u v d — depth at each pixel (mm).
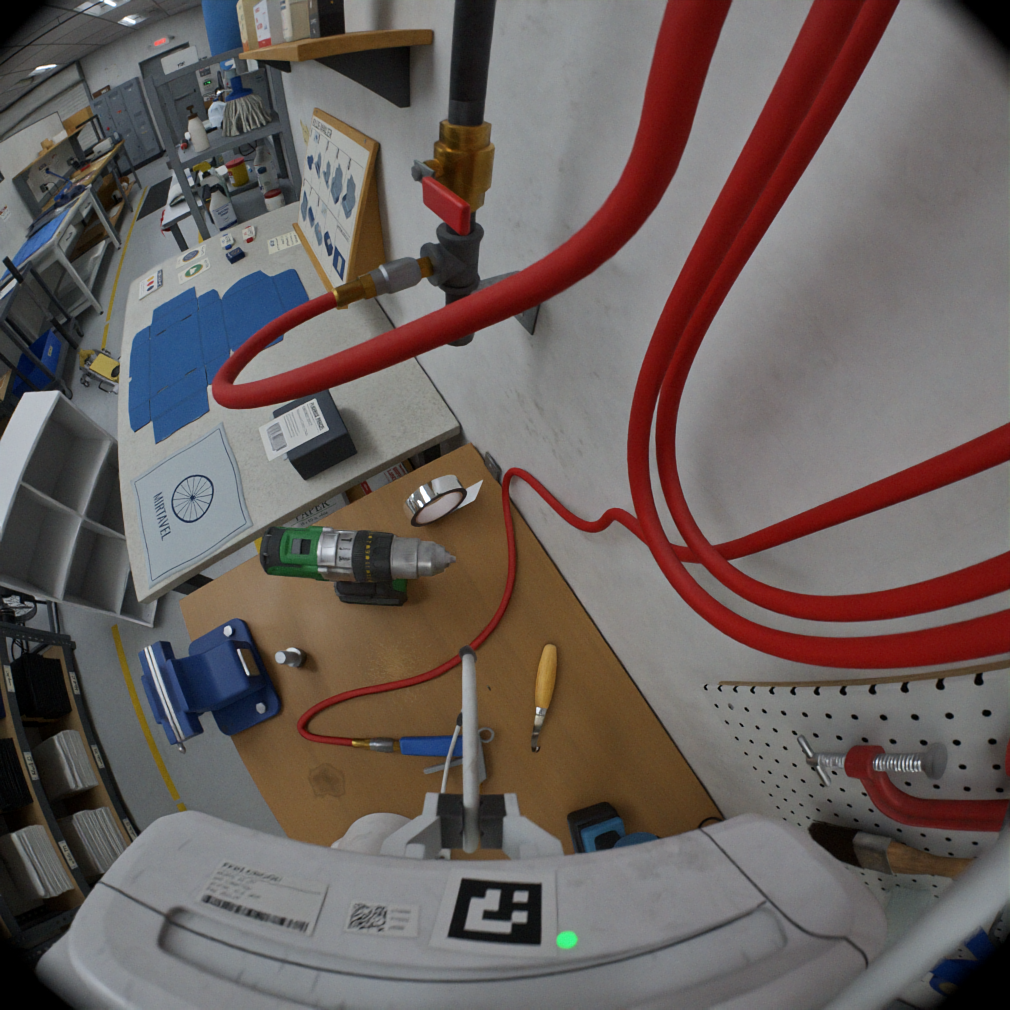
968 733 84
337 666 523
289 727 473
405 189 421
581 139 183
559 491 489
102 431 950
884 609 97
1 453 594
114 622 1175
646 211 76
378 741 470
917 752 119
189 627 504
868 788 136
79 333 1731
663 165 63
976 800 66
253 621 529
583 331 297
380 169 450
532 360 390
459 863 76
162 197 2743
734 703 300
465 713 137
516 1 125
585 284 265
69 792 634
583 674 559
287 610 545
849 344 126
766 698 253
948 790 91
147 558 533
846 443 149
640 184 70
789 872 52
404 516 630
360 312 805
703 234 102
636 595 435
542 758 501
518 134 220
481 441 664
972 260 56
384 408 707
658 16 87
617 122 155
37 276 1159
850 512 128
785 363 163
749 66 80
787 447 185
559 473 465
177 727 343
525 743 509
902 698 130
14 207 959
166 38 1766
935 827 80
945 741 99
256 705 466
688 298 124
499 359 454
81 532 1059
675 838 81
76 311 1690
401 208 464
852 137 70
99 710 991
